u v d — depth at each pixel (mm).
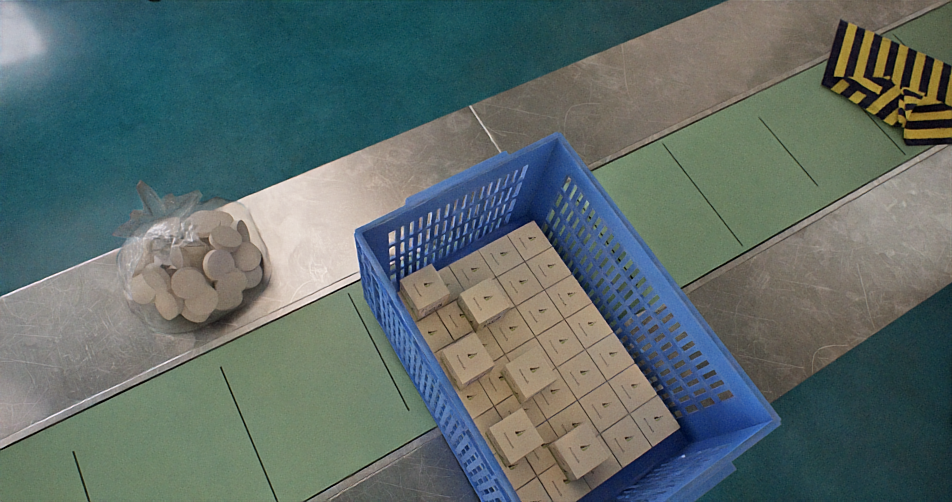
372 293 990
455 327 1042
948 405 1969
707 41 1457
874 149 1374
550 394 1011
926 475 1871
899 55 1499
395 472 1002
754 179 1308
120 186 1995
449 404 816
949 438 1925
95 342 1039
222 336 1063
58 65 2158
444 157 1255
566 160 972
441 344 1028
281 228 1156
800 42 1485
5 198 1940
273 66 2246
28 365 1014
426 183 1226
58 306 1057
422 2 2442
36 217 1925
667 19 2536
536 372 971
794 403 1922
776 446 1861
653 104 1364
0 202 1933
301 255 1138
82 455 967
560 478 959
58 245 1895
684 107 1369
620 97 1363
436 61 2329
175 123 2110
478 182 941
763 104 1395
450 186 906
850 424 1912
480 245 1167
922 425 1934
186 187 2016
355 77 2262
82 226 1927
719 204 1274
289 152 2107
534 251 1115
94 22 2248
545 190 1086
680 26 1468
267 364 1052
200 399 1018
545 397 1008
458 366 963
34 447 965
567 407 1005
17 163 1992
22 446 964
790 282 1216
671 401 1038
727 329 1162
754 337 1161
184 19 2293
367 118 2195
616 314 1067
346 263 1141
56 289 1069
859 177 1338
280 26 2324
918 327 2072
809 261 1240
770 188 1303
